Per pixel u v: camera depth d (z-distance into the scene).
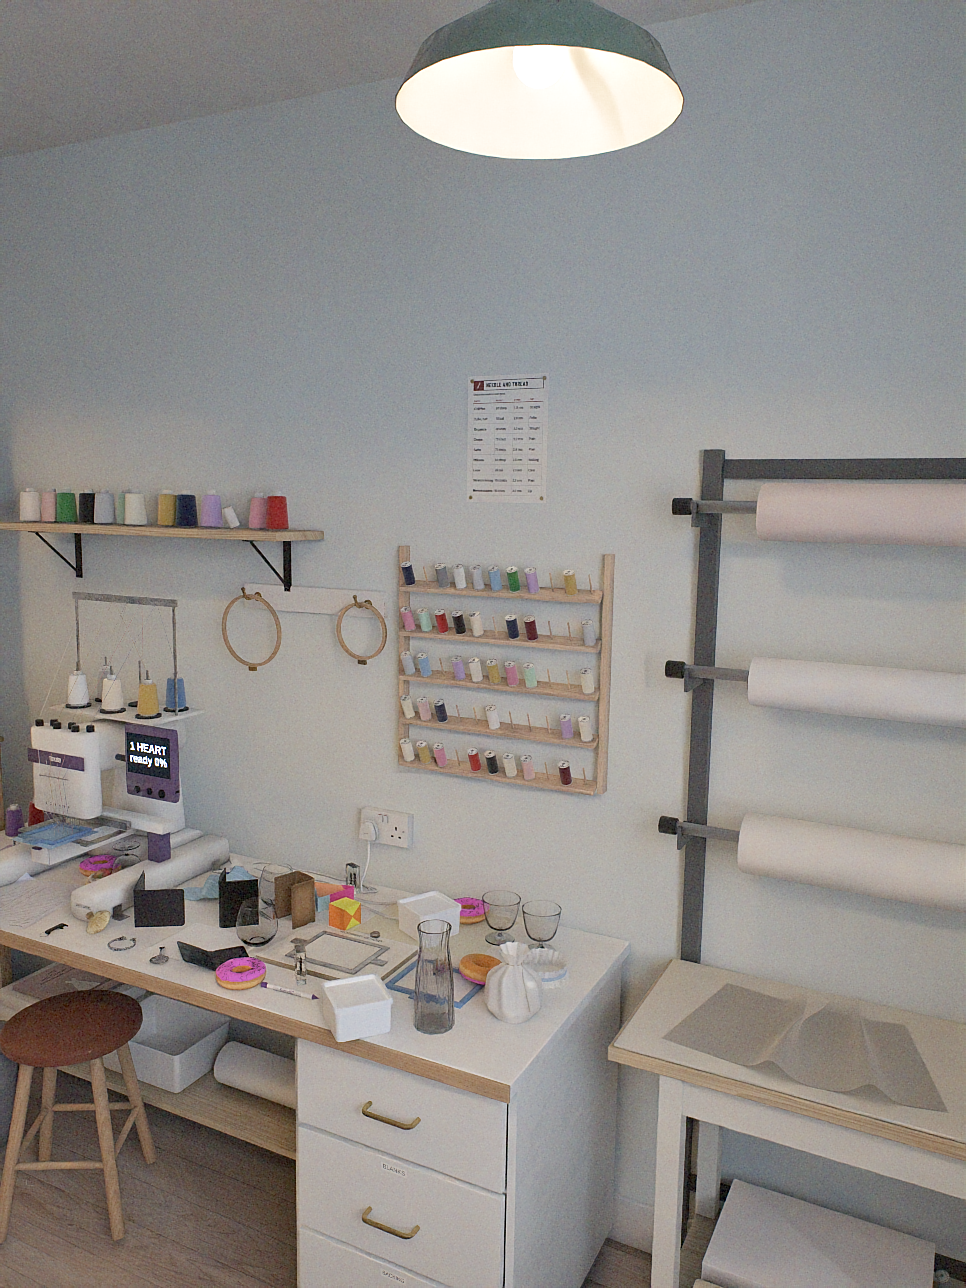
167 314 2.773
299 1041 2.015
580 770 2.363
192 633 2.869
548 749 2.395
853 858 1.911
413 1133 1.910
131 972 2.158
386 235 2.432
